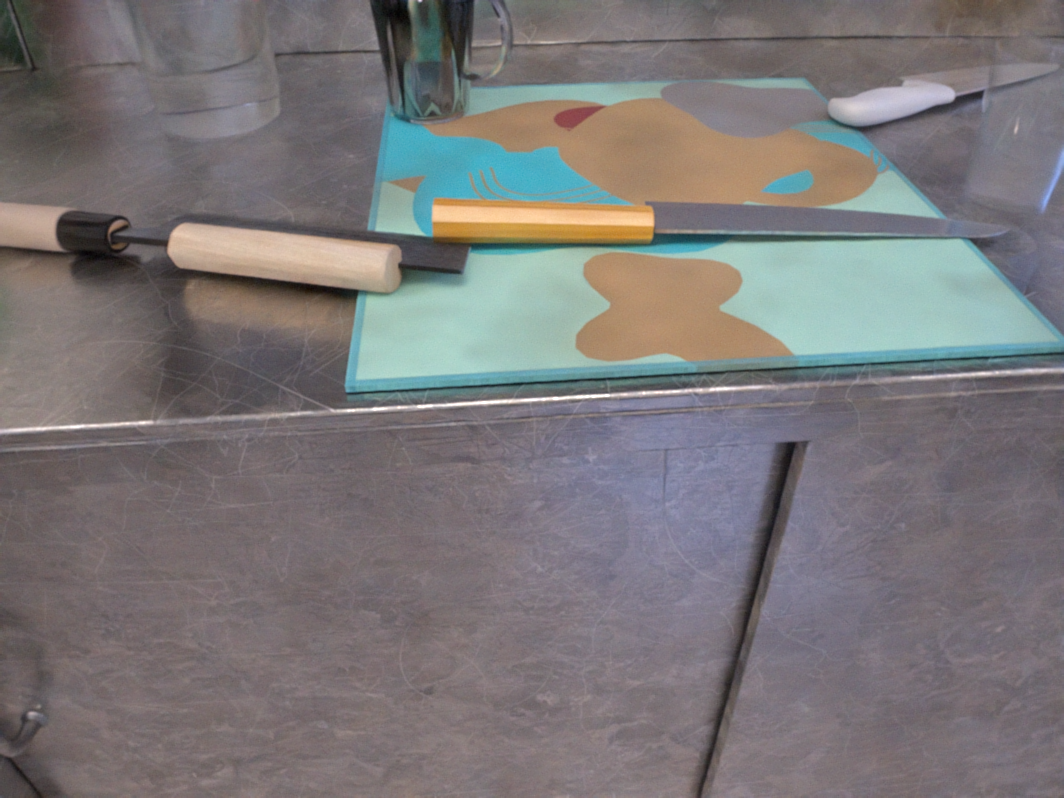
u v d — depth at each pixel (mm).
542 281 484
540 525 551
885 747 749
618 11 840
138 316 469
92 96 756
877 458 508
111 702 642
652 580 598
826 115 685
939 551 572
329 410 403
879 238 522
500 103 709
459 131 661
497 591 591
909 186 580
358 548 551
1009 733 756
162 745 686
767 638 620
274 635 603
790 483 526
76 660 605
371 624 604
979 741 760
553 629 625
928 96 687
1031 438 508
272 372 427
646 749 753
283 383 420
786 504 536
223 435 407
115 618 577
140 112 720
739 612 631
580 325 449
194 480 501
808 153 624
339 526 536
